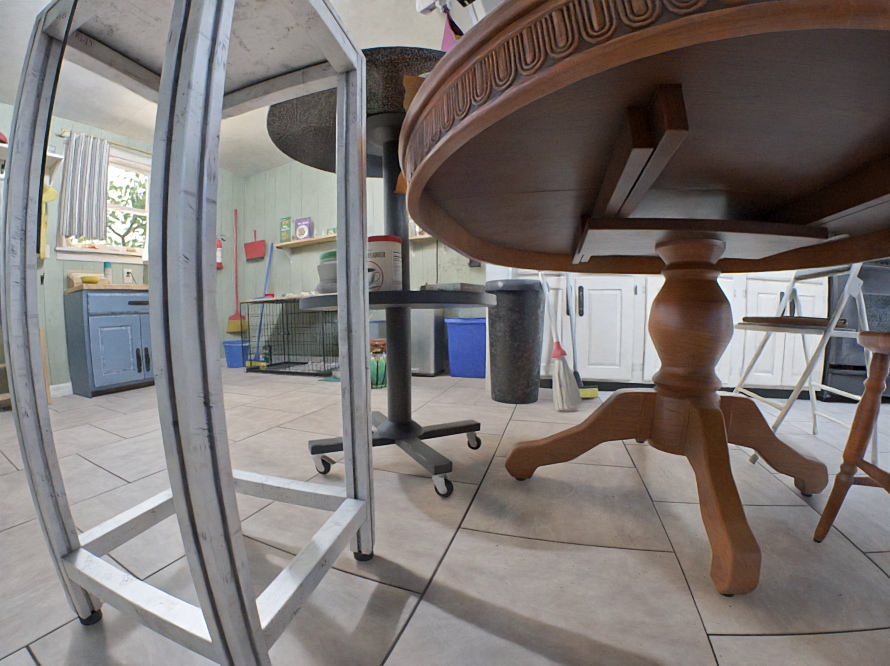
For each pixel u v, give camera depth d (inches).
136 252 107.85
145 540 26.55
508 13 9.70
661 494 32.08
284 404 78.37
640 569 21.85
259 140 115.08
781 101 10.16
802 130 11.54
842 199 14.69
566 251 56.18
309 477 41.39
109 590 13.94
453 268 116.84
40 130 13.21
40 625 15.13
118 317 88.54
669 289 29.33
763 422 26.85
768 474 31.70
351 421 24.62
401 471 42.94
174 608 13.51
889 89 6.05
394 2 55.96
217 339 11.14
